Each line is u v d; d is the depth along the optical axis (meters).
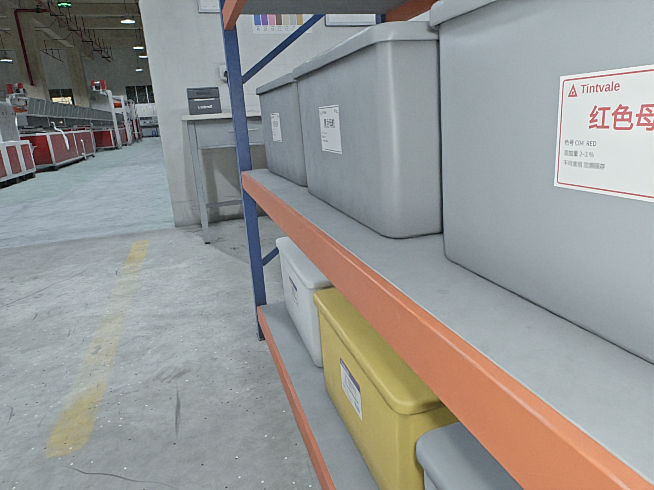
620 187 0.238
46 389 1.262
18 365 1.404
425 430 0.577
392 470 0.624
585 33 0.244
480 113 0.341
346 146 0.590
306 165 0.828
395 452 0.600
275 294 1.835
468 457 0.459
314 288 0.985
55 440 1.050
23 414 1.156
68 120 10.774
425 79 0.464
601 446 0.189
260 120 2.592
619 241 0.244
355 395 0.744
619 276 0.248
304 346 1.160
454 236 0.404
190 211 3.187
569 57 0.257
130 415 1.123
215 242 2.696
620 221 0.242
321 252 0.550
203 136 2.522
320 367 1.058
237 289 1.918
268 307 1.415
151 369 1.330
